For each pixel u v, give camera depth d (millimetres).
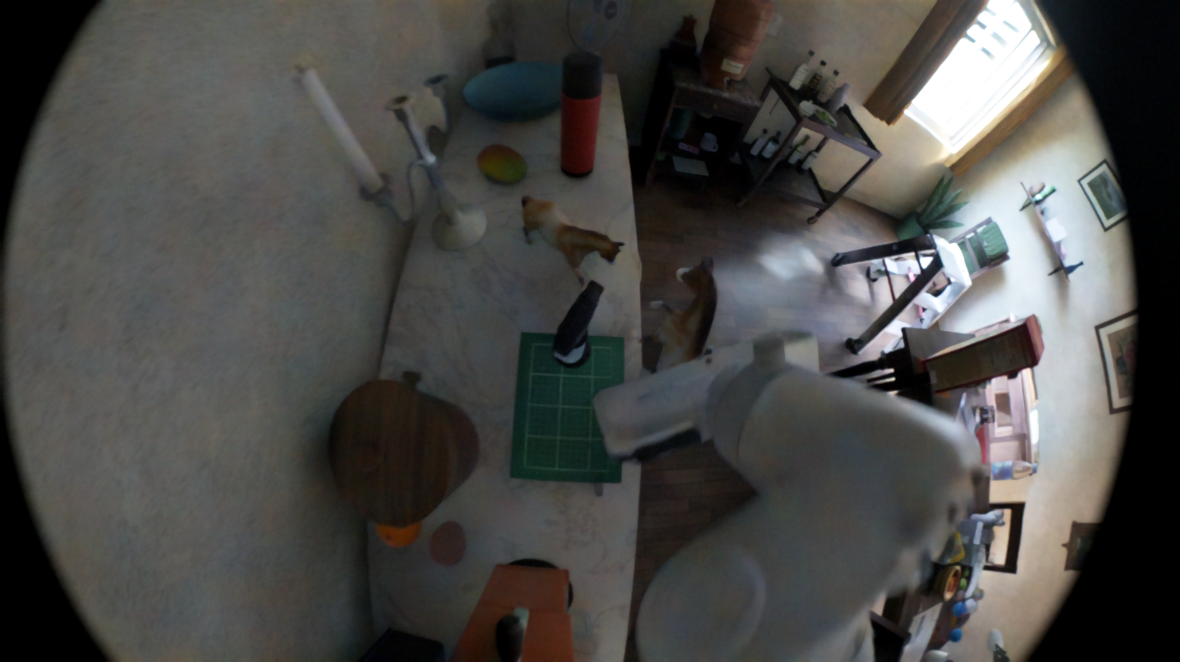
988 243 823
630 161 1788
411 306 515
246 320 216
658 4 917
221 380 180
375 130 399
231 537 147
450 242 543
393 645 266
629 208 590
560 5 972
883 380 1316
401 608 335
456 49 609
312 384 326
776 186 1522
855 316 1460
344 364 400
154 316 105
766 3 570
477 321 507
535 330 503
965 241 1054
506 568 352
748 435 129
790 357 183
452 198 486
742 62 840
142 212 80
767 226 1653
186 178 117
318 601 236
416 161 363
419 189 601
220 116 130
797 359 184
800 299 1488
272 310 255
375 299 484
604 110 709
